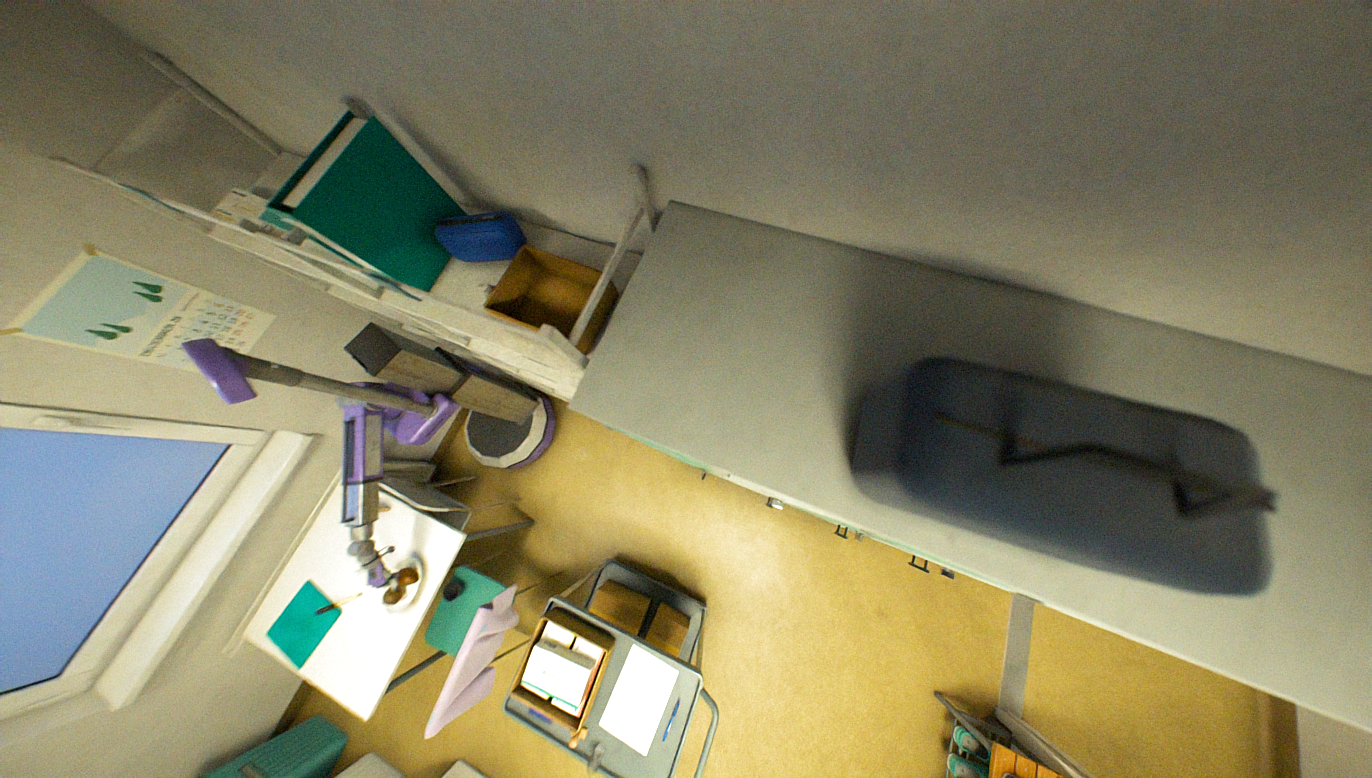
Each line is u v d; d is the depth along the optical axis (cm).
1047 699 179.6
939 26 34.3
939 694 181.4
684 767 184.3
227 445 148.6
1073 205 44.5
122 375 110.6
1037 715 178.0
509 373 209.2
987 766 173.9
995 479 33.4
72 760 128.4
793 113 47.1
